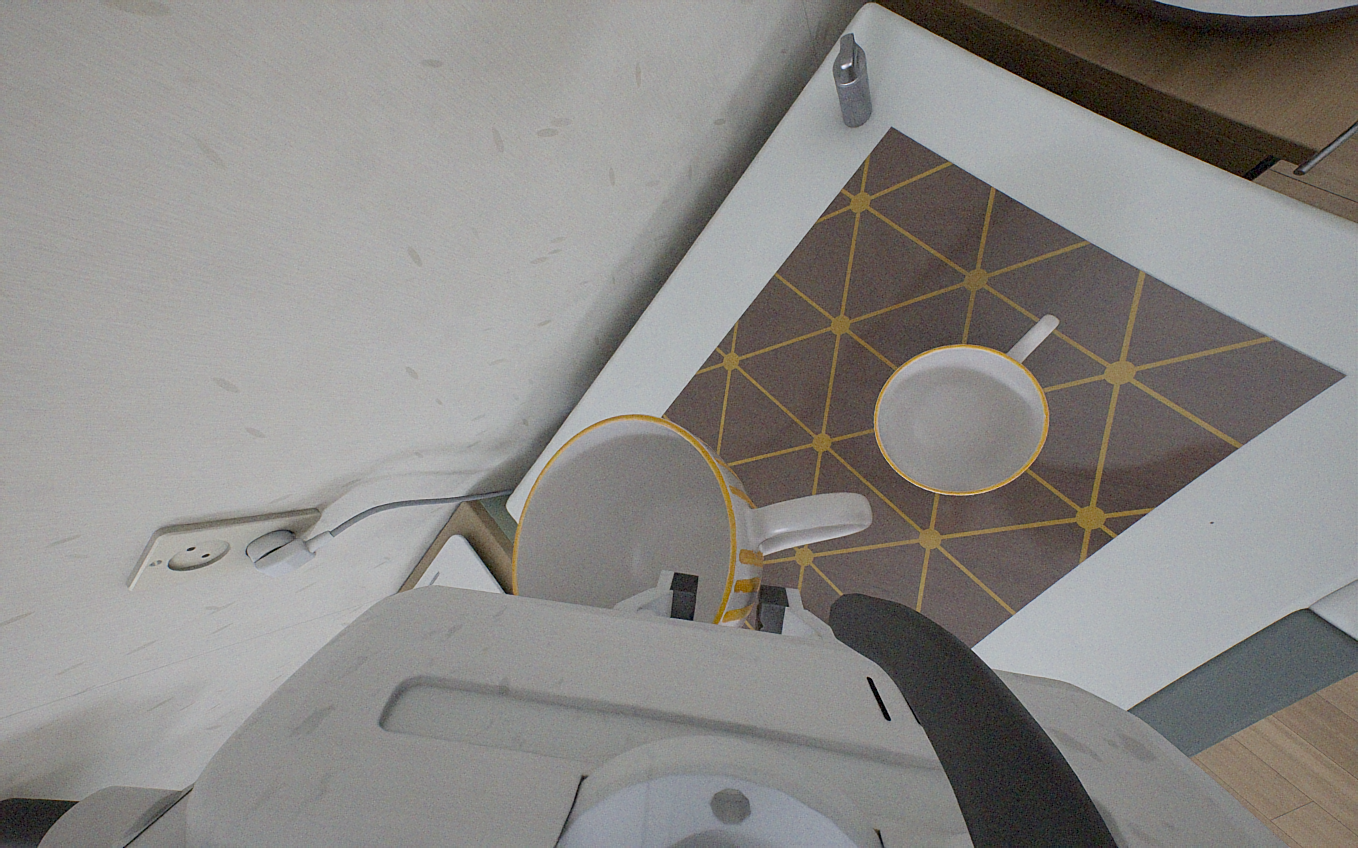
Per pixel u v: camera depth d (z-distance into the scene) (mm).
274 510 510
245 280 353
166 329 344
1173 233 374
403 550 717
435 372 525
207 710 672
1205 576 368
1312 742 990
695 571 248
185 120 285
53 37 247
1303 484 350
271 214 337
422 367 508
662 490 260
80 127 267
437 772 91
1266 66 421
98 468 379
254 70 289
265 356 397
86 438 361
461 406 589
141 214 299
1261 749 1014
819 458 477
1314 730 988
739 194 511
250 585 562
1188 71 438
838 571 470
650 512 265
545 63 387
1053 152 403
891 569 451
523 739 103
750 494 506
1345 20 408
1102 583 391
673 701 113
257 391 413
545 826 84
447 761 94
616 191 523
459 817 84
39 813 98
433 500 616
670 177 564
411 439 570
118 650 509
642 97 467
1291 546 352
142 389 360
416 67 335
